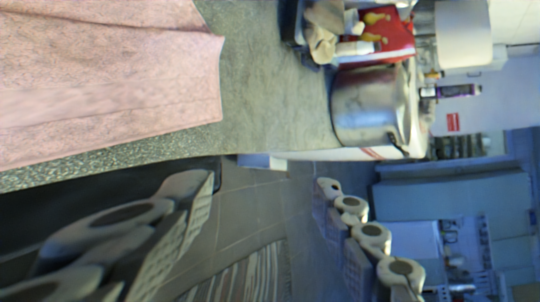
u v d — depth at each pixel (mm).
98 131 259
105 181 629
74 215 599
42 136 234
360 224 97
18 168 228
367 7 1011
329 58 804
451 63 1222
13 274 623
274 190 1627
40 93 226
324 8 702
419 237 3413
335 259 93
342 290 2125
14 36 215
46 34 229
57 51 233
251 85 528
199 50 366
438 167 4256
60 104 239
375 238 90
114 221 63
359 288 72
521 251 3745
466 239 3995
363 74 1044
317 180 123
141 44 287
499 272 3580
